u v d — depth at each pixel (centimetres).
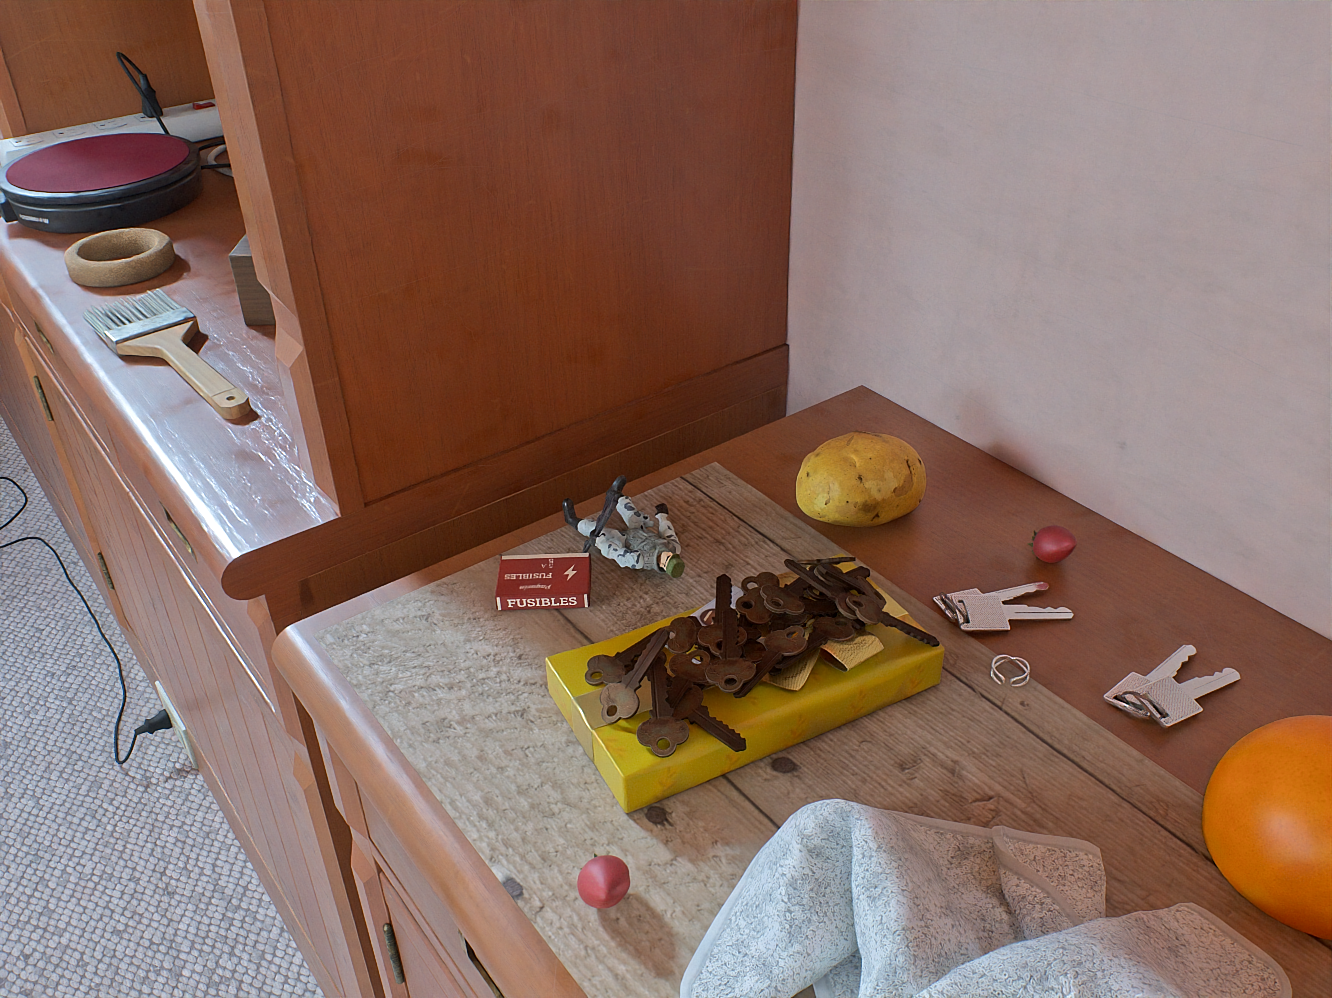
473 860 56.4
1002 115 73.3
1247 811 52.4
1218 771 55.4
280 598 79.8
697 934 52.7
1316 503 65.5
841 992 49.8
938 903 48.3
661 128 81.7
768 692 61.3
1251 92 60.4
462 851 56.9
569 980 51.1
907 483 74.8
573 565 72.7
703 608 66.7
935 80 76.5
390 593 73.0
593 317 85.5
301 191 68.7
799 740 61.6
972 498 79.8
